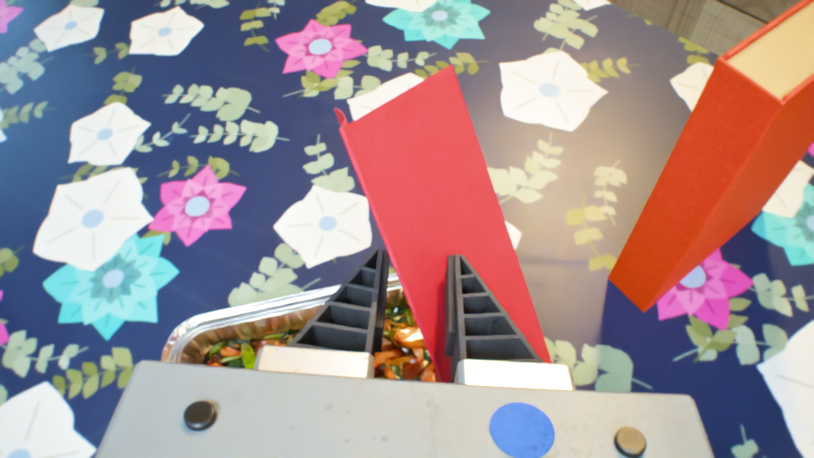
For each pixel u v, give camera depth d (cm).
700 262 43.0
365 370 14.0
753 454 36.3
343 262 44.5
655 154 49.5
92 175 49.4
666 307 42.0
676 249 35.3
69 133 52.0
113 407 38.8
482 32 57.9
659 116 51.7
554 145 50.1
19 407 38.7
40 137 51.9
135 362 40.5
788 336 40.5
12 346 41.1
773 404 38.0
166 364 12.2
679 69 54.9
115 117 52.9
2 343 41.3
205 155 50.3
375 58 56.2
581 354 40.3
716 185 30.1
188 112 53.0
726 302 42.1
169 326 41.9
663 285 38.9
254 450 10.9
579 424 11.8
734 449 36.6
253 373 12.2
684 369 39.5
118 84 55.2
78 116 53.1
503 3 60.3
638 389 38.9
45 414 38.5
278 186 48.4
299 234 45.9
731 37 77.1
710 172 30.0
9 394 39.2
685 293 42.6
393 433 11.4
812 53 26.7
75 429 38.0
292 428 11.3
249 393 11.9
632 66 55.1
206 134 51.5
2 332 41.7
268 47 57.4
